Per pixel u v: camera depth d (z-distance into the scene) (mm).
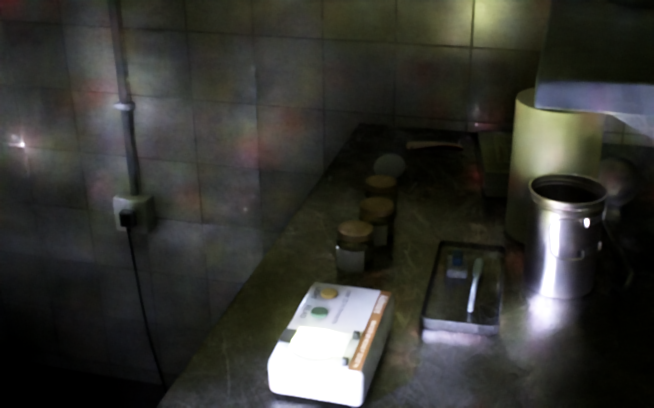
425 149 1633
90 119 1957
